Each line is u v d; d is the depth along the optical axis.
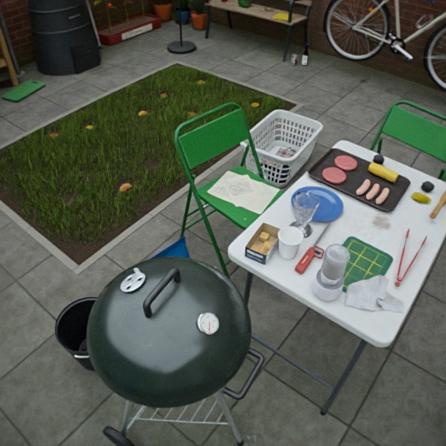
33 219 2.444
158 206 2.542
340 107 3.535
